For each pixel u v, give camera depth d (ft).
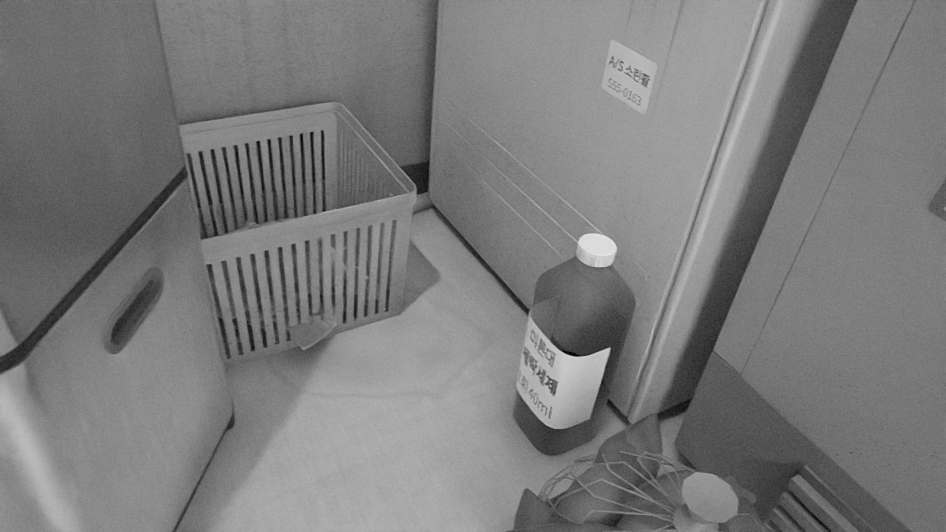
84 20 1.530
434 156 4.009
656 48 2.300
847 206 1.948
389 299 3.433
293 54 3.485
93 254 1.693
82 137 1.584
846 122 1.888
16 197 1.400
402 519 2.636
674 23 2.205
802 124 2.270
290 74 3.539
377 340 3.386
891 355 1.944
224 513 2.588
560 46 2.743
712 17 2.070
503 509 2.709
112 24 1.633
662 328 2.636
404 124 4.076
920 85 1.697
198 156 3.458
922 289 1.820
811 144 1.998
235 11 3.220
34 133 1.425
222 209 3.759
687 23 2.159
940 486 1.915
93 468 1.830
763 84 2.035
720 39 2.066
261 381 3.114
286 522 2.583
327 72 3.636
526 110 3.067
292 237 2.890
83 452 1.773
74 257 1.619
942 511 1.928
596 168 2.742
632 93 2.453
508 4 2.980
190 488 2.486
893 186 1.819
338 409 3.028
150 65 1.824
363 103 3.855
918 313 1.846
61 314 1.609
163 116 1.930
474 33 3.284
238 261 3.301
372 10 3.562
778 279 2.223
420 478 2.788
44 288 1.528
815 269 2.093
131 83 1.749
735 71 2.048
